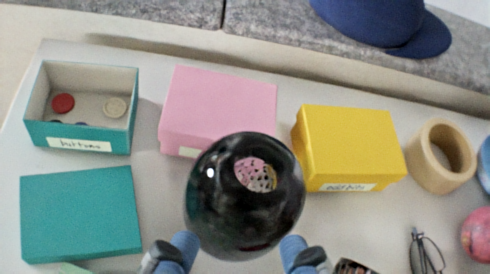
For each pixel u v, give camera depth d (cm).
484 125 55.6
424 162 44.1
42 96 39.9
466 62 53.4
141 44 51.6
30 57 54.3
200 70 41.8
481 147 47.4
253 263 37.4
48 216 33.2
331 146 40.0
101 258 34.5
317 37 48.0
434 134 49.2
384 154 40.9
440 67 50.9
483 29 60.8
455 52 54.0
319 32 48.5
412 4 45.5
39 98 38.9
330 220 41.5
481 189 48.4
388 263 39.9
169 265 15.5
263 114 40.4
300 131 42.5
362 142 41.2
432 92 56.2
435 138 49.9
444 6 137.1
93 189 35.6
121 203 35.5
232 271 36.5
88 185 35.7
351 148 40.4
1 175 36.3
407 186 46.0
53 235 32.4
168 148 40.7
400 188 45.6
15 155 37.9
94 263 34.1
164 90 46.2
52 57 45.5
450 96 56.6
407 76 53.7
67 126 35.7
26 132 39.5
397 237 41.9
